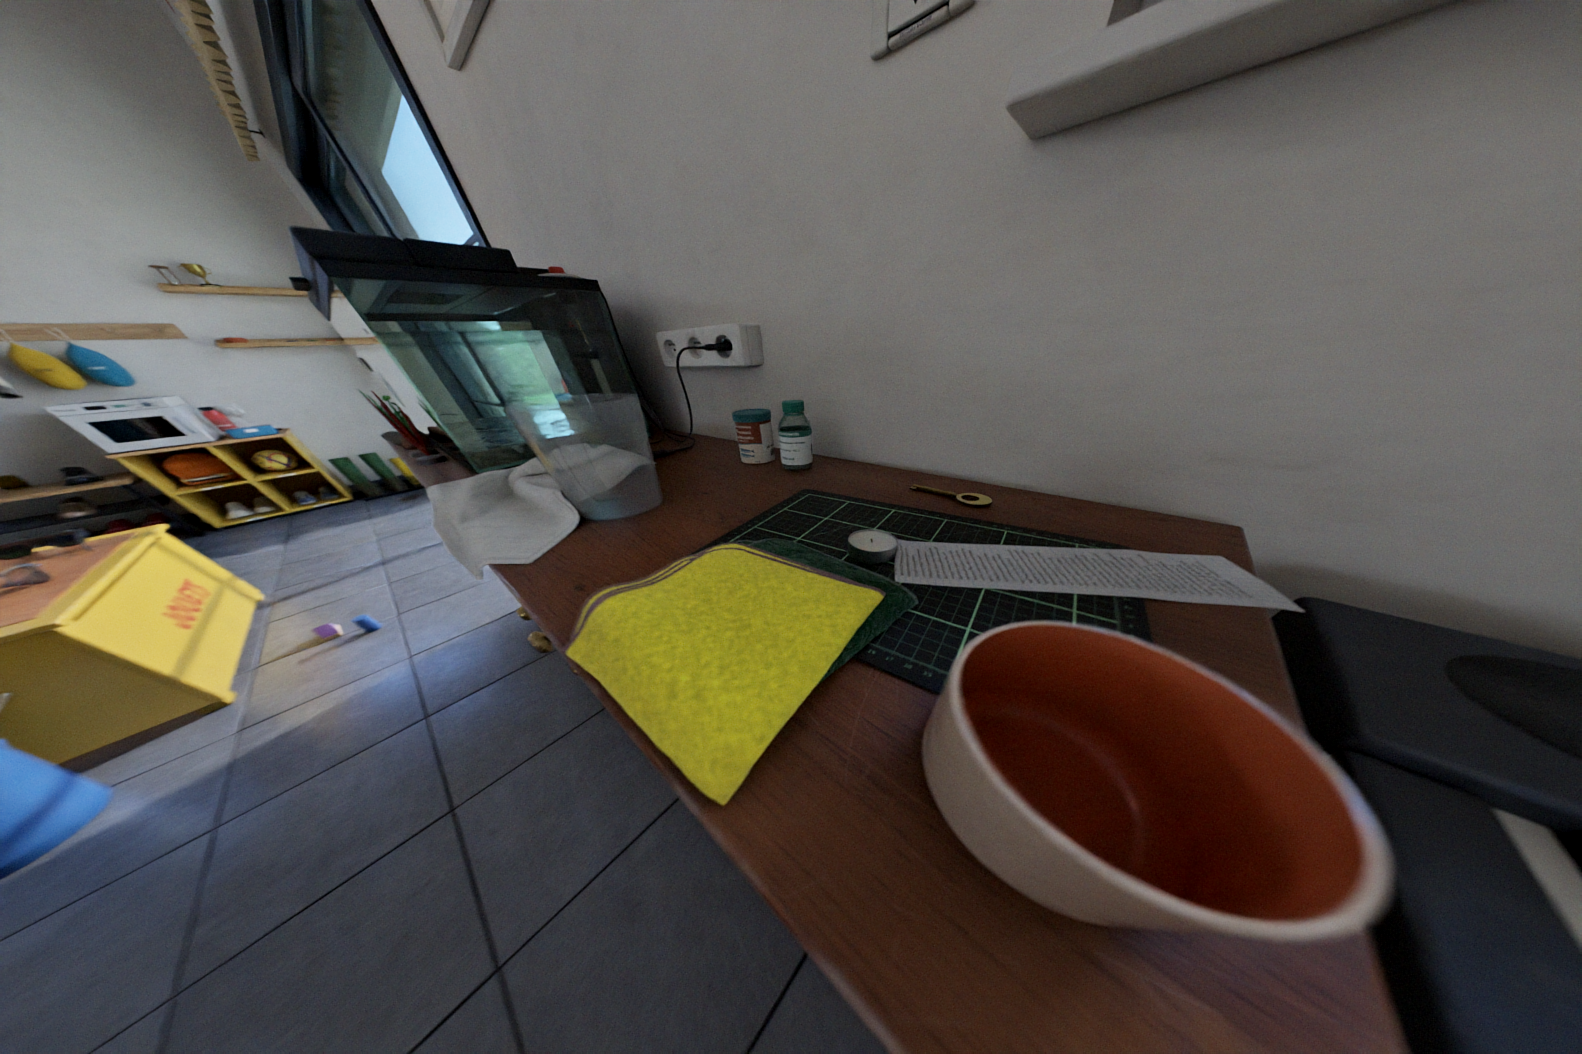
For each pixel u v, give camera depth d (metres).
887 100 0.312
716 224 0.481
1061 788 0.135
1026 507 0.358
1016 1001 0.094
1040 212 0.292
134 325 1.869
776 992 0.505
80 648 0.799
